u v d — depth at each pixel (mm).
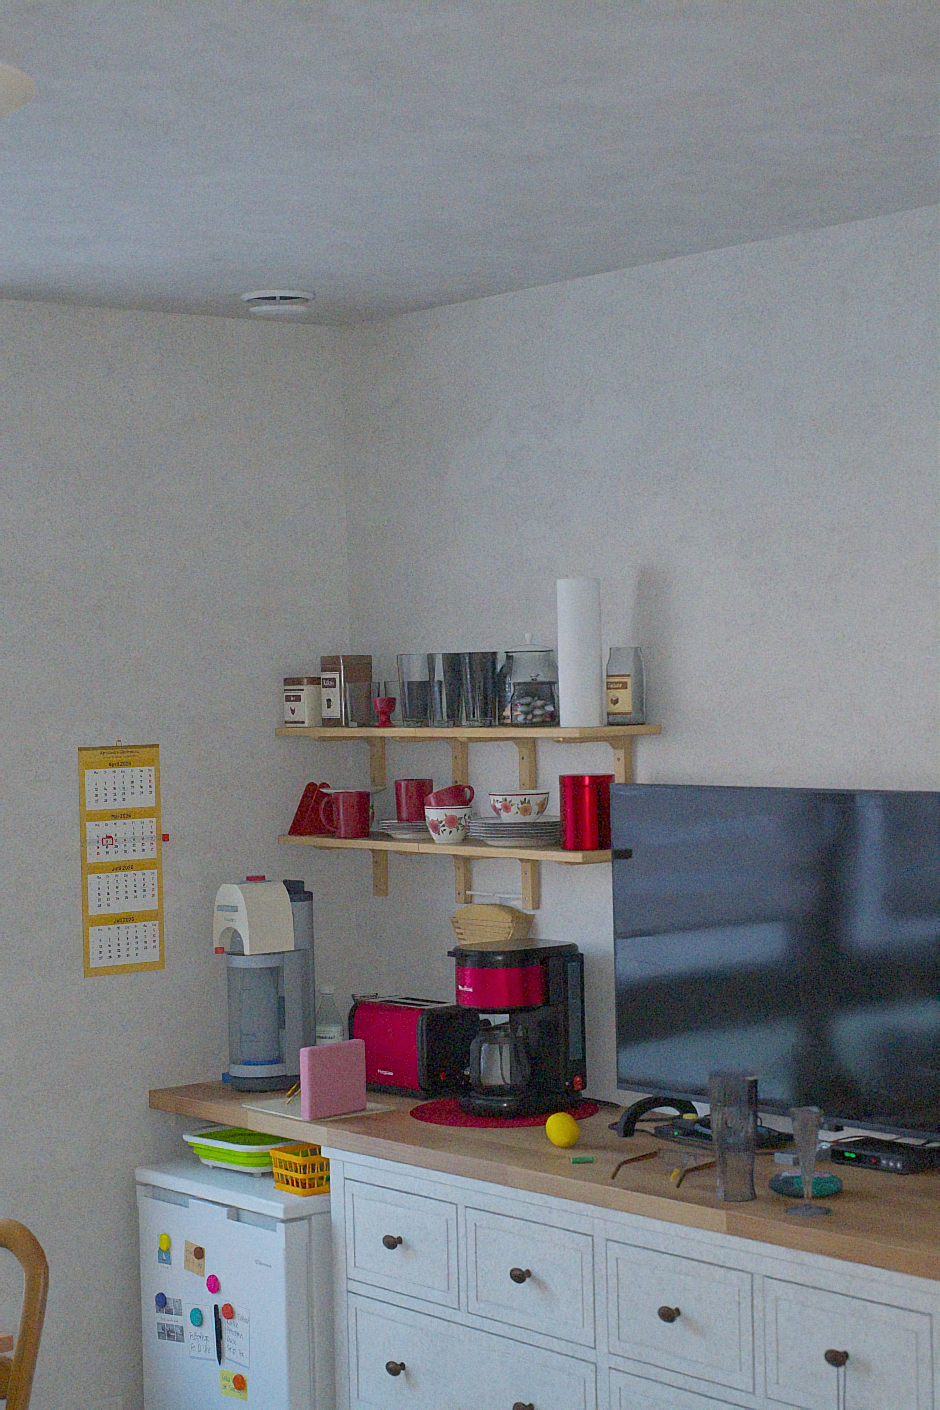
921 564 4413
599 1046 5101
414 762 5545
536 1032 5029
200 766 5471
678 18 3078
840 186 4181
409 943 5577
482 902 5376
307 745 5647
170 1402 5208
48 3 2941
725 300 4766
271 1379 4919
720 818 4602
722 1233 4051
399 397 5550
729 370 4763
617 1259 4260
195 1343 5126
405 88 3410
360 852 5708
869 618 4510
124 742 5353
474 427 5352
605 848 4869
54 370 5251
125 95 3411
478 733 5030
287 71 3298
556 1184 4361
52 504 5247
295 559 5628
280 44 3157
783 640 4674
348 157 3852
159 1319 5230
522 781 5231
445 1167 4599
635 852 4781
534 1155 4548
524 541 5237
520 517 5244
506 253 4766
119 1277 5341
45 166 3865
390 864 5623
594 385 5056
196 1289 5119
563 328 5124
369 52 3209
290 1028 5337
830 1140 4618
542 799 5059
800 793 4446
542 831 4981
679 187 4156
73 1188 5272
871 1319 3821
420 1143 4692
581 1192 4311
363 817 5411
